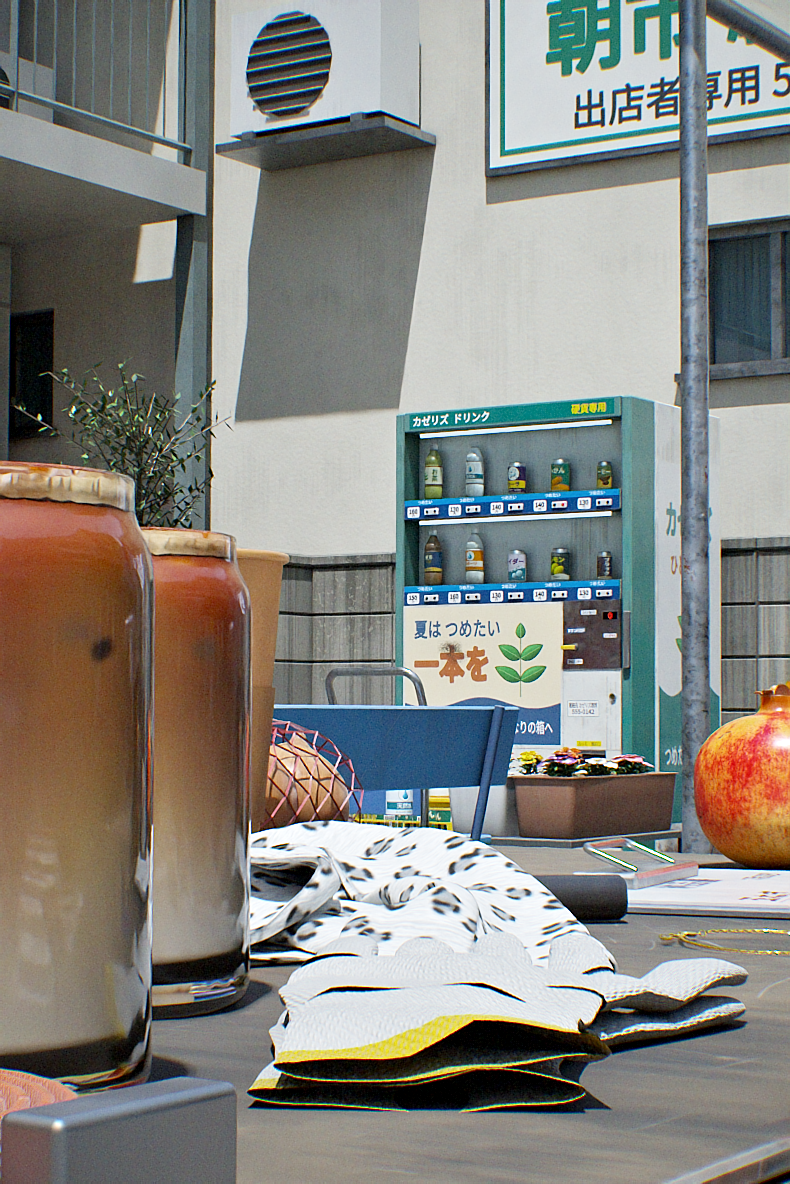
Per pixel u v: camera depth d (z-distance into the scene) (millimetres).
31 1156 304
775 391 8894
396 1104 483
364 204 10028
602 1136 447
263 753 974
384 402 9922
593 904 896
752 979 712
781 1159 438
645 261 9239
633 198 9282
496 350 9615
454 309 9742
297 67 9810
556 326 9458
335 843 926
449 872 861
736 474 8972
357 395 10003
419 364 9829
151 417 10652
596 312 9355
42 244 11087
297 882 836
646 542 8025
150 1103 318
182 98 10286
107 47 10911
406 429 8469
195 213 10289
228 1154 331
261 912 782
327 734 5036
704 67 3962
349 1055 479
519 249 9574
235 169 10440
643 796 6317
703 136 3953
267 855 791
